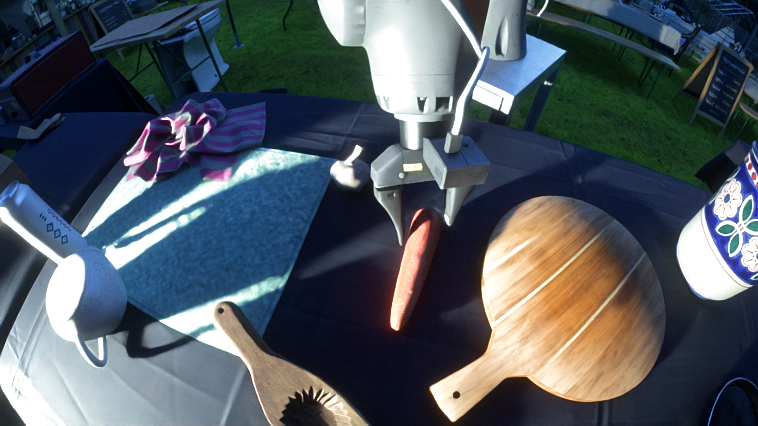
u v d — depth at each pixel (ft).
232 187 1.450
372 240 1.280
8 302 0.982
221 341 0.999
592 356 0.900
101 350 0.891
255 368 0.874
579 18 12.252
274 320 1.074
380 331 1.054
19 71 2.185
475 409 0.879
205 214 1.351
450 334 1.042
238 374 0.946
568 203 1.328
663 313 0.961
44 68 2.330
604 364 0.876
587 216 1.281
